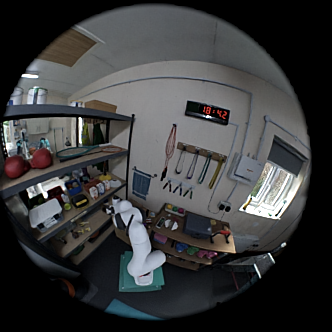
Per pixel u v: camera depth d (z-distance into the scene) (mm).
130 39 352
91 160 609
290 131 269
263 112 408
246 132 537
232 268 409
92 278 424
